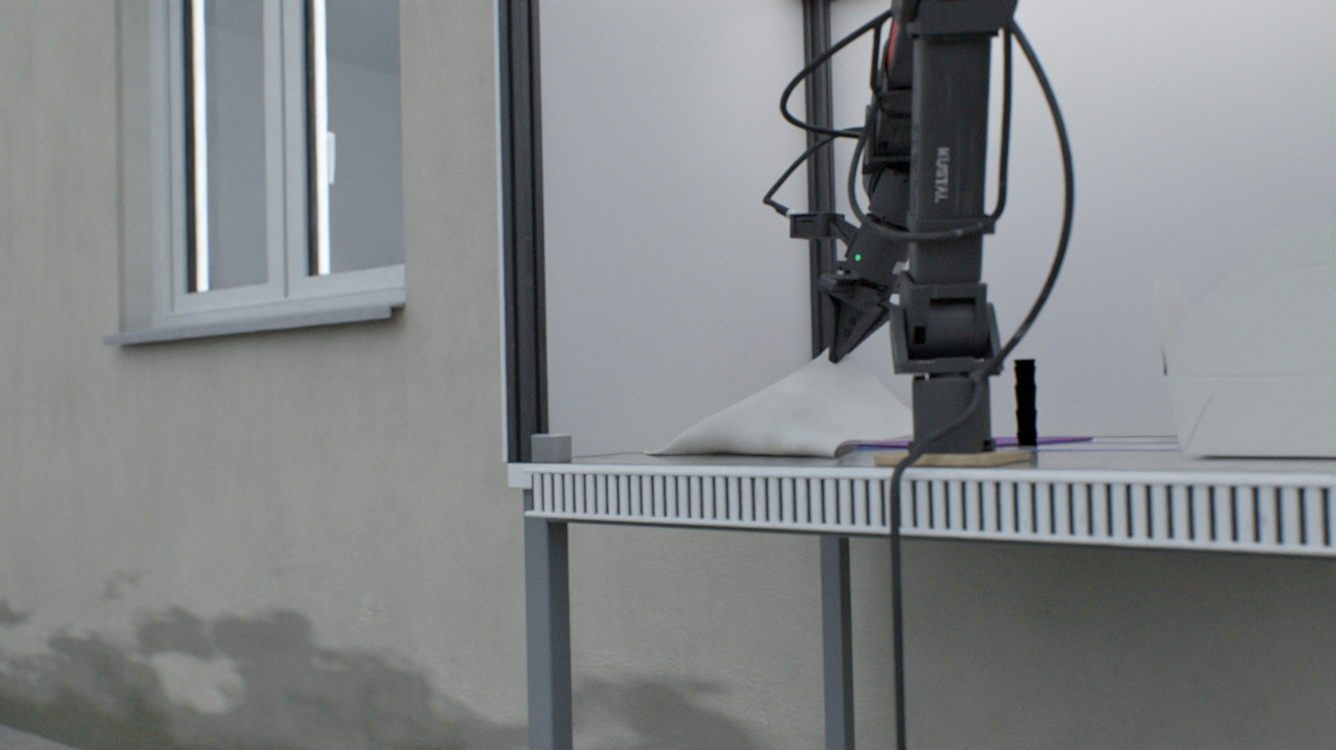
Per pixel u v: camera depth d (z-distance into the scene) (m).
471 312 2.174
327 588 2.428
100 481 2.989
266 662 2.555
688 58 1.395
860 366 1.161
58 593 3.118
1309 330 0.844
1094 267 1.427
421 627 2.253
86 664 3.027
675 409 1.347
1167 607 1.435
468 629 2.174
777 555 1.772
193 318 2.897
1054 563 1.519
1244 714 1.382
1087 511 0.768
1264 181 1.318
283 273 2.711
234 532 2.630
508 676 2.112
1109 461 0.886
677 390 1.352
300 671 2.481
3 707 3.307
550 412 1.167
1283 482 0.696
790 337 1.576
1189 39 1.365
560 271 1.188
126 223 2.965
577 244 1.211
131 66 2.990
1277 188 1.310
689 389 1.372
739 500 0.927
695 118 1.403
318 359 2.450
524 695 2.087
